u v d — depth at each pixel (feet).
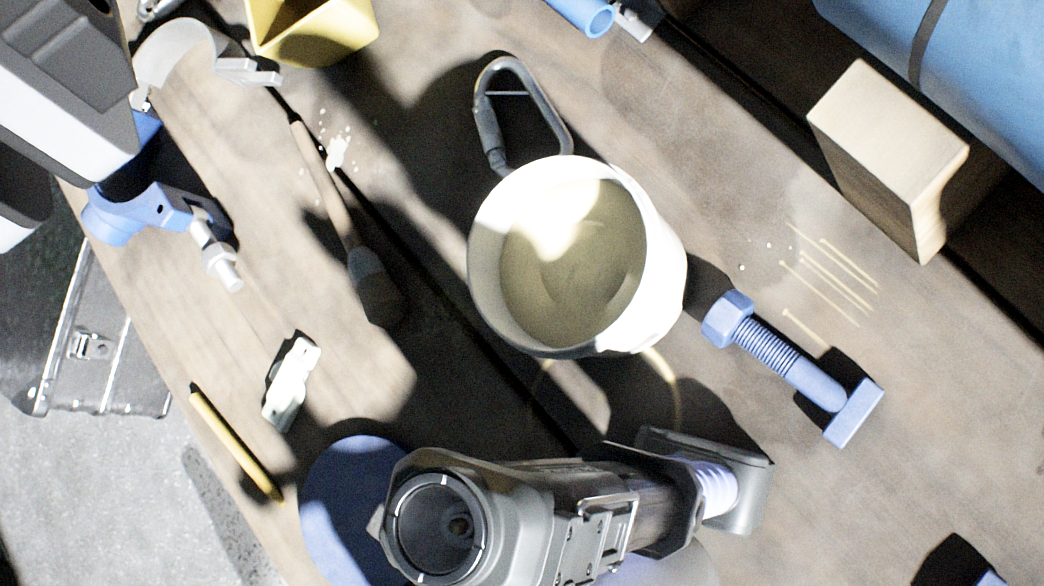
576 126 2.162
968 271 1.774
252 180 2.619
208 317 2.605
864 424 1.743
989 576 1.524
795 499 1.779
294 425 2.388
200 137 2.761
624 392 1.990
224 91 2.749
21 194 0.291
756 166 1.943
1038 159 1.069
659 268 1.692
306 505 2.277
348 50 2.463
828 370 1.797
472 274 1.841
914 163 1.299
